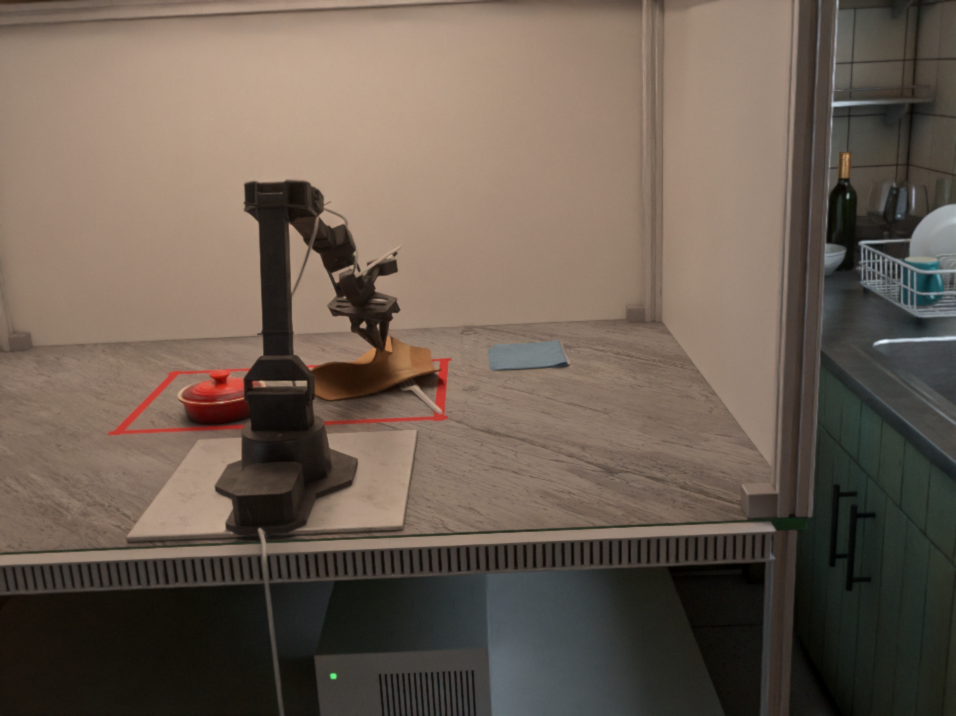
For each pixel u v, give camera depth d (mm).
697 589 2754
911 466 1643
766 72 1446
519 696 1947
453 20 2241
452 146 2318
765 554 1332
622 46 2257
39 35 2249
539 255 2388
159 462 1658
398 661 1742
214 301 2418
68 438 1793
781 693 1438
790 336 1280
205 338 2443
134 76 2273
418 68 2269
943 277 2321
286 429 1507
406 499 1447
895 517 1719
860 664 1922
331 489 1478
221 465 1606
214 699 1985
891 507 1735
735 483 1467
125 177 2336
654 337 2258
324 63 2266
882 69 2949
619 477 1508
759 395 1562
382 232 2372
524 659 2068
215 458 1637
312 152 2321
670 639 2114
